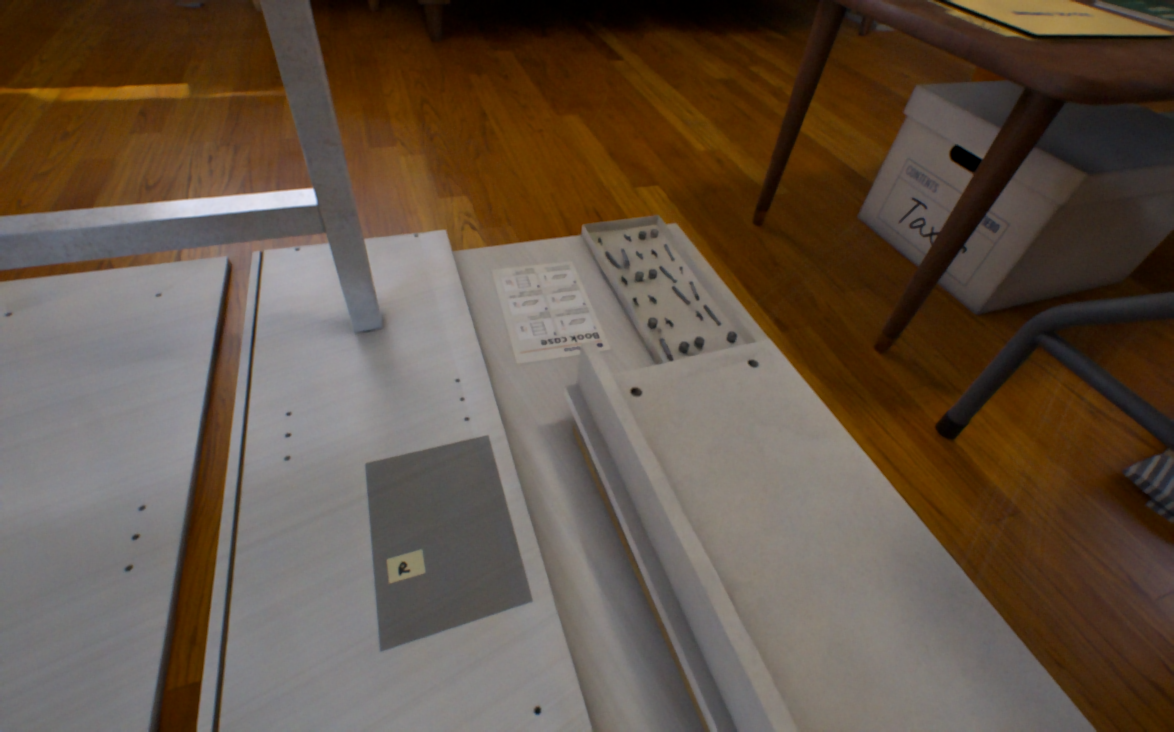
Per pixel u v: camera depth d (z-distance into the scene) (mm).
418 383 702
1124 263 1003
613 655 513
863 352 850
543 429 688
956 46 590
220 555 529
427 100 1371
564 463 656
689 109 1485
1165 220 941
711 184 1193
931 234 996
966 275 947
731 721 429
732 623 416
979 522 654
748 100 1573
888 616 498
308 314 772
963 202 675
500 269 909
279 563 529
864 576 523
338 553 541
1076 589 604
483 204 1053
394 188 1065
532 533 574
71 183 979
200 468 612
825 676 458
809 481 593
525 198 1082
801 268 997
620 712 481
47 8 1587
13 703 437
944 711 447
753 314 891
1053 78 515
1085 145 829
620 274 927
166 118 1182
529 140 1265
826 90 1694
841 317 907
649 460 513
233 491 576
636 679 500
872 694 452
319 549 542
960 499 674
